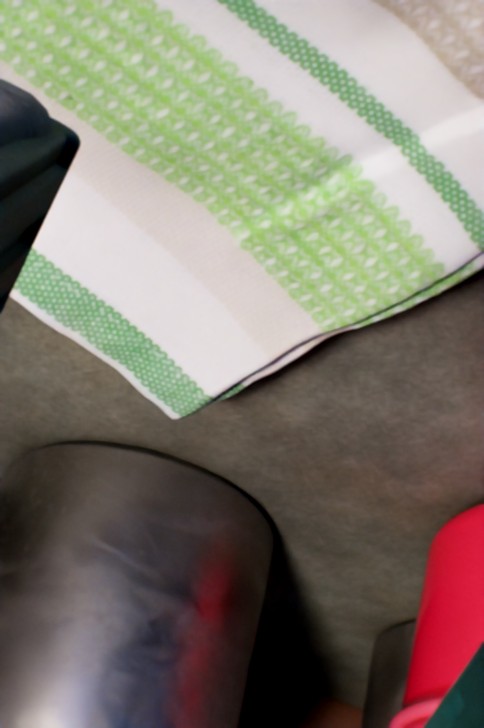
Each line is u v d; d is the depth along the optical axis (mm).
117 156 287
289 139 269
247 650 436
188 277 314
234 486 448
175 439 428
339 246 290
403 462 410
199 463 439
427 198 275
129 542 413
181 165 284
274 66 253
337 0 235
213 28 247
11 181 60
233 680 422
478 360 353
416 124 262
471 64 242
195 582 416
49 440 448
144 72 260
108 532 414
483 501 422
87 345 331
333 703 636
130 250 313
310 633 559
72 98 272
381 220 281
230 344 325
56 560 410
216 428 416
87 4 247
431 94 254
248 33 246
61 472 432
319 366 372
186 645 405
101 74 263
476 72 244
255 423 408
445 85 250
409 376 367
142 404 412
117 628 396
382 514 445
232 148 275
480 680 84
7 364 408
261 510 461
